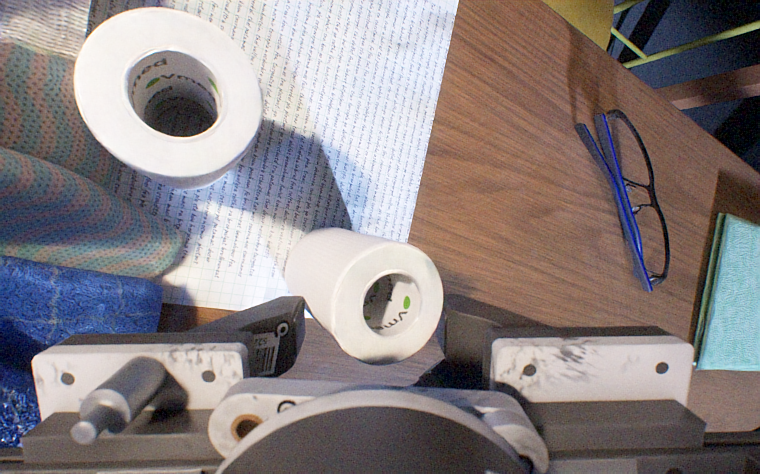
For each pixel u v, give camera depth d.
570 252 0.281
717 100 1.288
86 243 0.143
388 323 0.145
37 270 0.128
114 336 0.087
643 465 0.076
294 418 0.054
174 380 0.081
